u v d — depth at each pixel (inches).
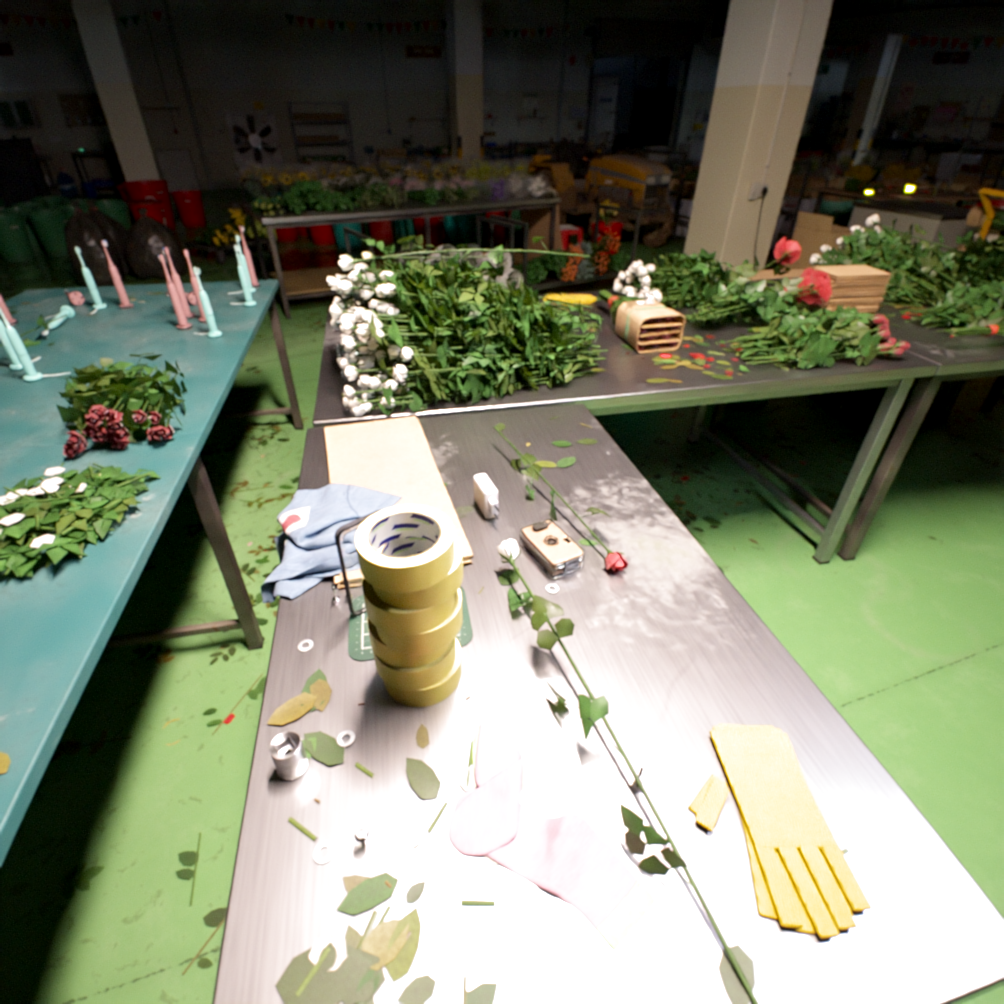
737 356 68.24
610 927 20.19
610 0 569.72
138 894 48.88
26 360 64.16
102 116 487.81
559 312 70.34
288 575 35.43
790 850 21.94
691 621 32.33
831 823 23.16
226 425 123.76
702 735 26.41
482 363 55.56
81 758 59.34
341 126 549.98
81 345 75.72
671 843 21.86
